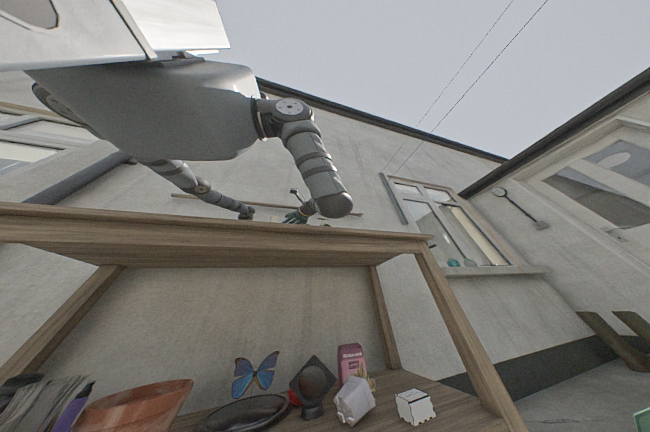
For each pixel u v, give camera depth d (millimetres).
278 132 378
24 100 1223
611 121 1407
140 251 575
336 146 2355
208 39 291
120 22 151
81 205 846
